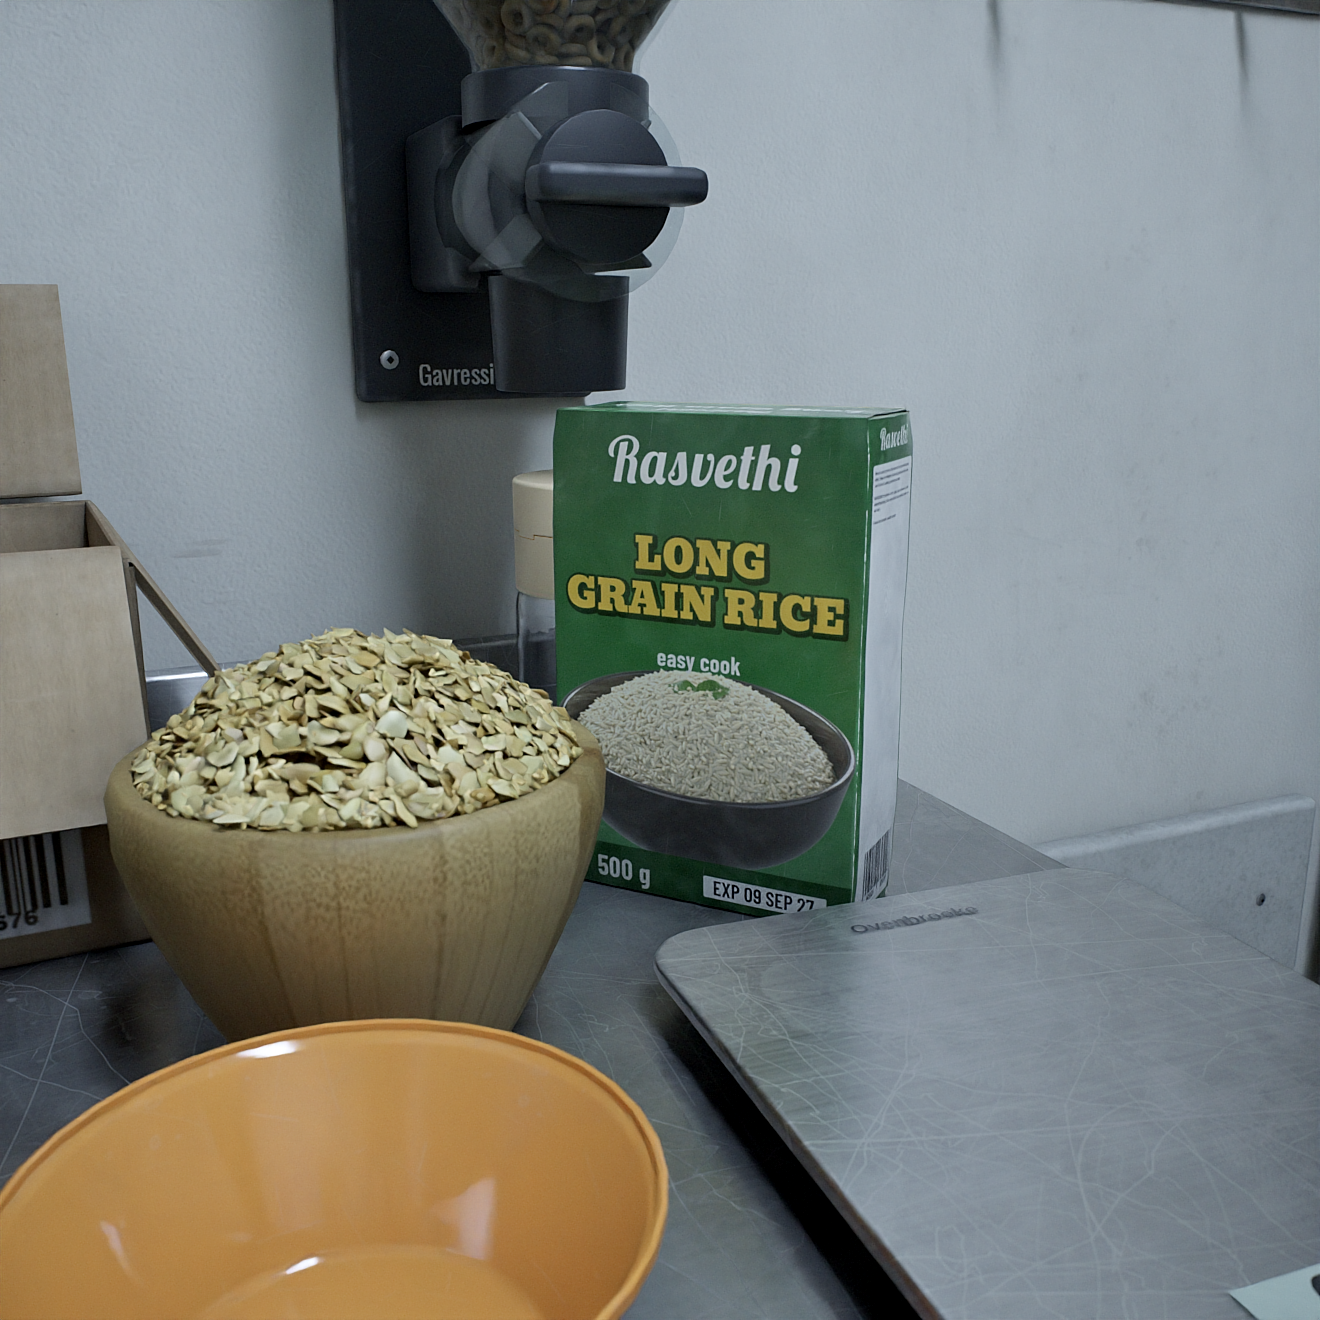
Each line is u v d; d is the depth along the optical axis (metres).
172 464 0.620
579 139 0.484
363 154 0.611
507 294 0.527
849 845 0.434
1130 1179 0.288
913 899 0.428
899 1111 0.314
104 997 0.405
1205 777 0.949
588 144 0.486
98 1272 0.252
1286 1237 0.270
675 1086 0.357
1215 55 0.807
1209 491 0.887
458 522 0.682
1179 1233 0.271
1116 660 0.888
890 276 0.751
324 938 0.302
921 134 0.739
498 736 0.331
